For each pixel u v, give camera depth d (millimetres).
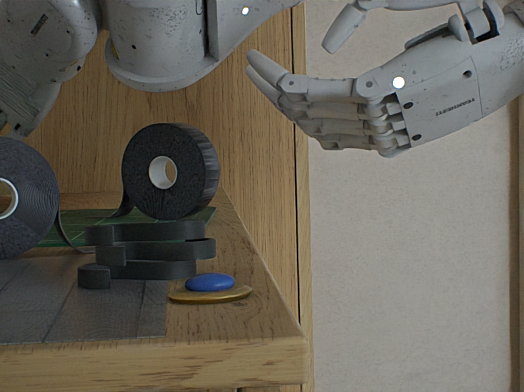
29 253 717
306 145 1342
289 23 1324
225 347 437
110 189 1322
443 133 605
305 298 1361
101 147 1316
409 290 2369
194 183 853
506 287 2389
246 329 458
